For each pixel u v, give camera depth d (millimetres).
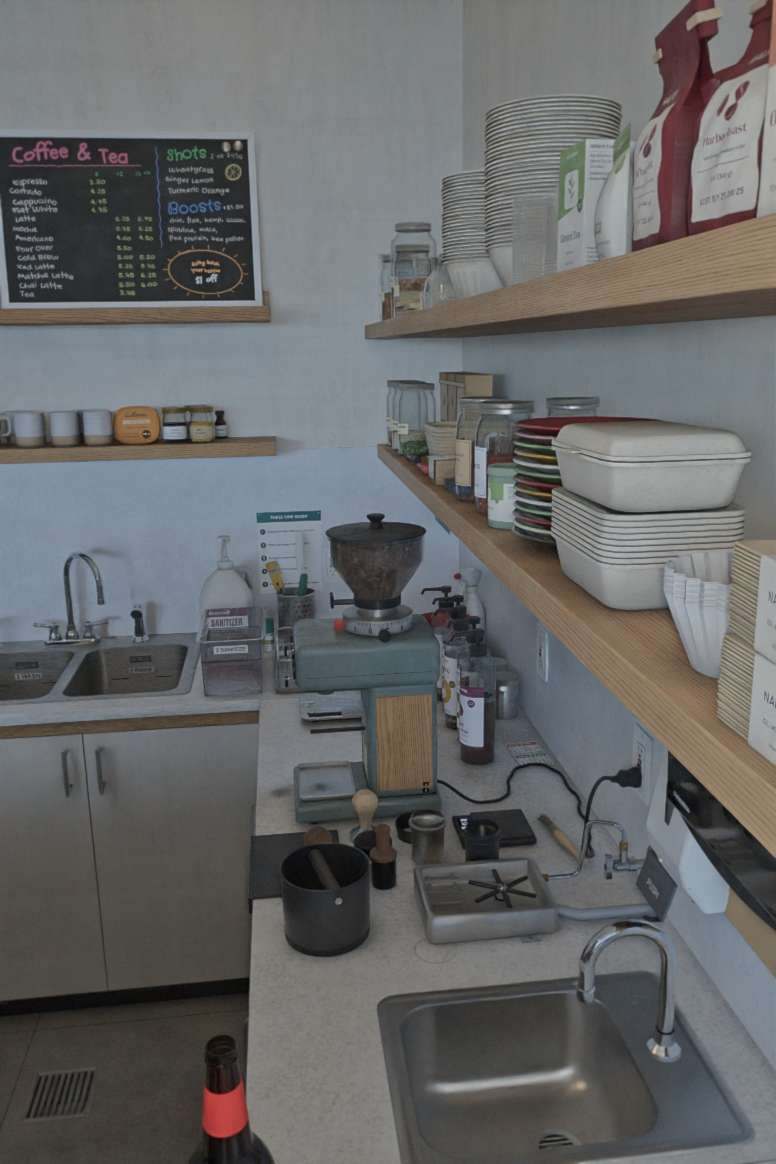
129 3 2543
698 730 644
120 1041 2492
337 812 1732
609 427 977
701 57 723
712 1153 1023
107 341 2737
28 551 2837
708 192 675
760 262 535
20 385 2735
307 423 2862
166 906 2501
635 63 1451
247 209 2671
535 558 1158
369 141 2698
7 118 2571
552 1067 1292
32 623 2889
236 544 2910
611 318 1084
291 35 2610
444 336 2493
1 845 2404
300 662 1658
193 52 2589
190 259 2670
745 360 1155
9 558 2835
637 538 894
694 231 692
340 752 2056
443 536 2986
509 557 1166
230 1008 2610
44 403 2755
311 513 2914
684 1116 1070
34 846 2415
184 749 2404
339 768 1876
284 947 1388
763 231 530
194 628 2956
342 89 2657
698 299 656
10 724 2312
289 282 2761
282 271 2751
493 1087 1277
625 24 1484
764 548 609
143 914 2498
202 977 2563
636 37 1443
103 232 2633
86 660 2757
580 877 1557
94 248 2635
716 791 620
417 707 1710
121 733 2374
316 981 1312
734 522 905
